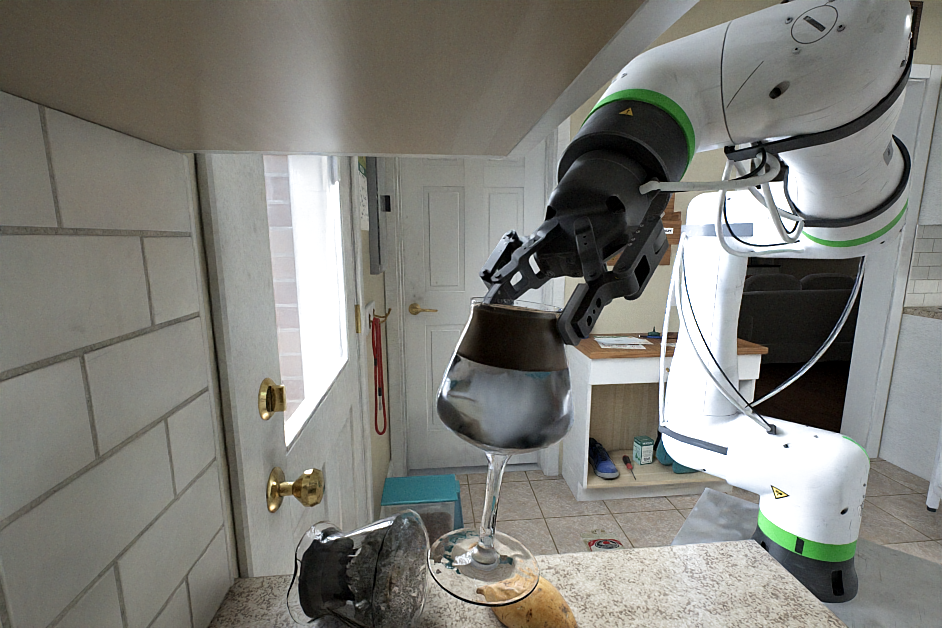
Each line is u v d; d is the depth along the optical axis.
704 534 0.858
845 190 0.486
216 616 0.451
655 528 2.009
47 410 0.259
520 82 0.224
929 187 2.371
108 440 0.307
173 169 0.391
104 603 0.300
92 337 0.294
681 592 0.481
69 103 0.258
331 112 0.276
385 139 0.351
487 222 2.319
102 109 0.270
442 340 2.398
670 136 0.355
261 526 0.552
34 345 0.251
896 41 0.305
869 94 0.330
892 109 0.366
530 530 1.996
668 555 0.537
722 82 0.366
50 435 0.260
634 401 2.431
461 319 2.385
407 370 2.403
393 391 2.273
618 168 0.339
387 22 0.162
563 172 0.397
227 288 0.472
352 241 1.331
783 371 4.402
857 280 0.727
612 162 0.342
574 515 2.105
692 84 0.380
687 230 0.797
